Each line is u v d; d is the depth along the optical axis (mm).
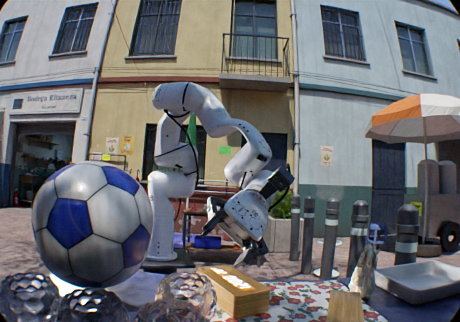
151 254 828
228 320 338
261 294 364
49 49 5267
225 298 365
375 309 351
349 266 1622
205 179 4971
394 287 394
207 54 5212
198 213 2980
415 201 3608
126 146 5031
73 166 348
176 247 3595
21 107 5077
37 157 6475
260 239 502
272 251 3675
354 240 1624
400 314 320
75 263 289
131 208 346
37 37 5311
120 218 325
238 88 5098
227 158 5008
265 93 5130
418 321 288
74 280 303
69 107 5064
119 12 5337
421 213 3422
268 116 5086
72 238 285
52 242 282
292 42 5244
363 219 1606
